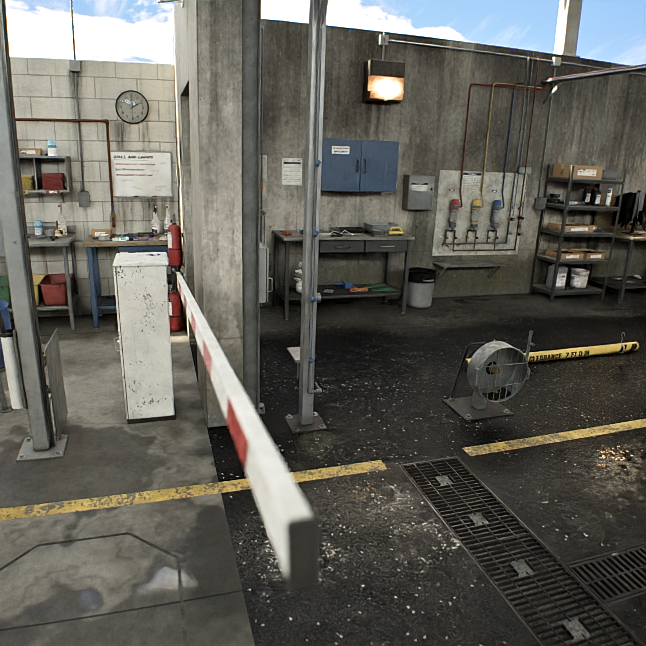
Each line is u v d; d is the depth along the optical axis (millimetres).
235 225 3143
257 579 2247
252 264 3350
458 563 2371
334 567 2331
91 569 2253
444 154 6375
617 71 5339
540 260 7247
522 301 6916
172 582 2209
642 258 7783
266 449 735
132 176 5448
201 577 2244
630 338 5576
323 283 6430
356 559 2382
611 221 7359
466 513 2739
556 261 6771
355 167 5802
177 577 2237
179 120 4761
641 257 7771
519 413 3827
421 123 6176
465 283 7007
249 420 845
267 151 5776
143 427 3461
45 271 5488
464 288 7026
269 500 643
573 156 6904
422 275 6265
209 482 2911
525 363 3628
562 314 6385
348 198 6199
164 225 5598
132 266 3201
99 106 5172
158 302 3317
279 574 2280
